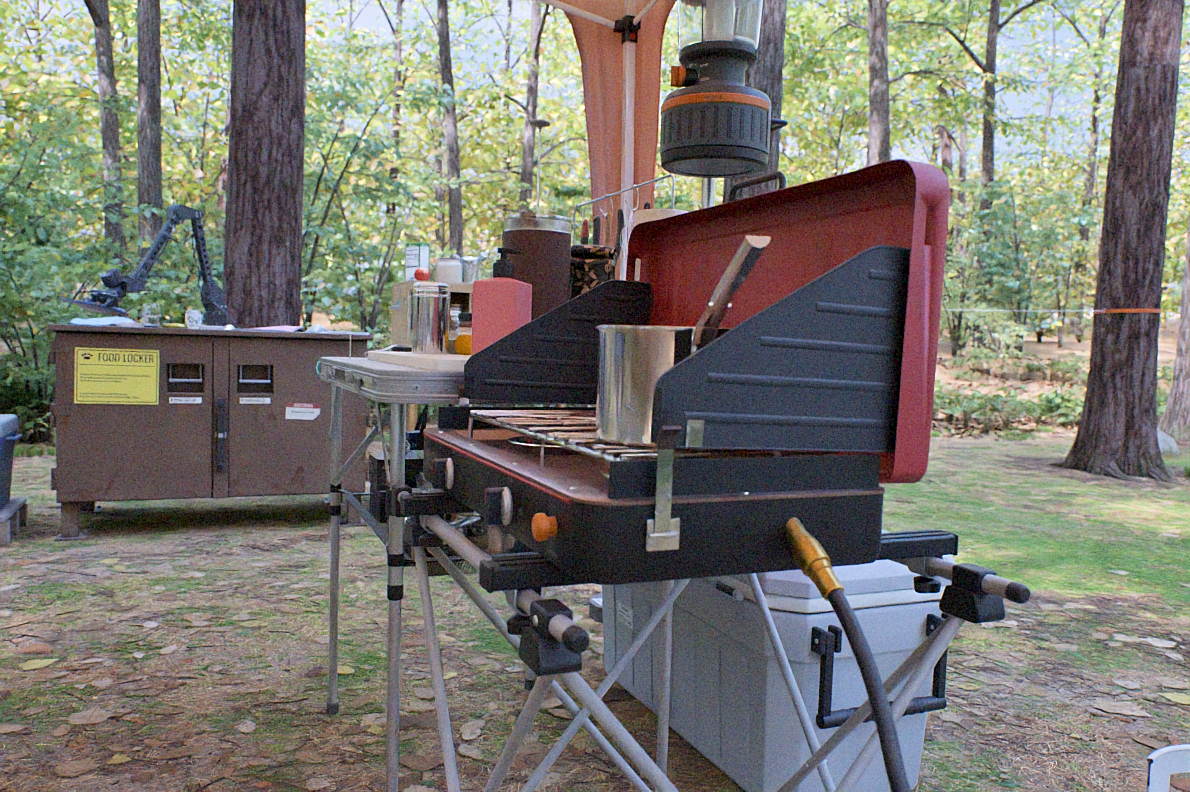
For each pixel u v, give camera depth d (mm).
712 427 768
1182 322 9914
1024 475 6556
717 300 762
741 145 1339
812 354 803
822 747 1154
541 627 744
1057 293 28123
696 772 1809
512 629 810
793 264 1058
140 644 2442
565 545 759
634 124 2776
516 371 1312
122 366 3648
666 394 749
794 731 1632
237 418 3832
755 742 1684
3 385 6600
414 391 1319
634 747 786
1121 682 2388
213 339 3775
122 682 2179
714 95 1329
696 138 1342
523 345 1314
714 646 1797
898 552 975
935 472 6571
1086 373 16033
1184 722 2138
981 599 923
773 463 794
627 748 784
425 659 2396
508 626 812
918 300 831
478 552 955
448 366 1336
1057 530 4481
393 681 1382
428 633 1124
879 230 922
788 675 1251
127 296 6444
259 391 3911
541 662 733
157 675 2226
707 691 1842
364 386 1443
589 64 2729
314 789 1692
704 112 1334
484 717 2037
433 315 1695
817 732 1641
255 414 3858
